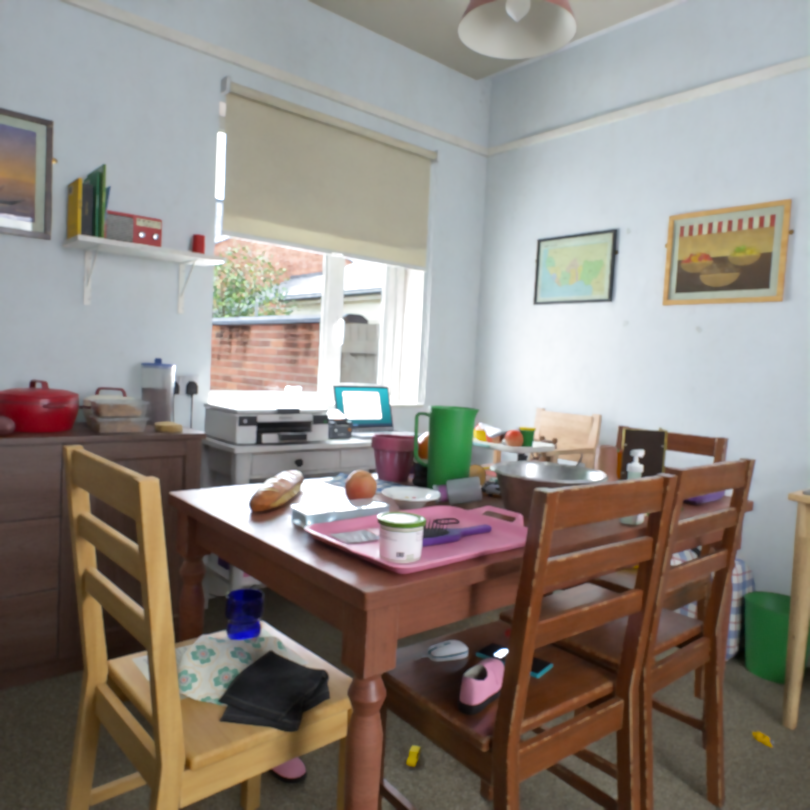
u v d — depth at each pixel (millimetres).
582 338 3304
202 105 2690
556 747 1200
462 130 3654
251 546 1233
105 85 2446
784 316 2588
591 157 3265
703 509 1705
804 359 2533
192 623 1550
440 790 1667
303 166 3001
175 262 2662
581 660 1448
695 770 1811
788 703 2059
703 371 2834
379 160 3282
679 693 2247
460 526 1368
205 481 2702
